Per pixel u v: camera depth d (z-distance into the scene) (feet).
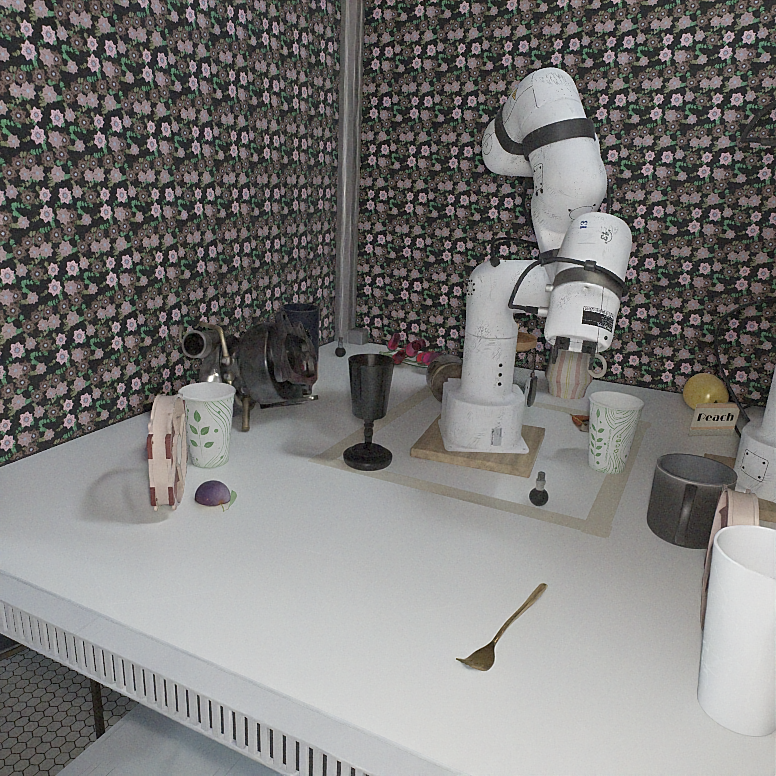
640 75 4.243
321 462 3.283
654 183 4.364
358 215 5.379
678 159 4.267
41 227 3.060
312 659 1.959
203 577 2.326
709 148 4.176
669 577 2.448
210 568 2.380
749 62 3.972
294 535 2.618
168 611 2.141
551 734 1.731
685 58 4.111
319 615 2.154
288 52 4.429
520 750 1.678
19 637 2.193
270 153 4.446
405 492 3.013
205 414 3.052
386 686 1.868
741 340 4.372
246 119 4.175
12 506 2.743
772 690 1.680
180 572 2.349
